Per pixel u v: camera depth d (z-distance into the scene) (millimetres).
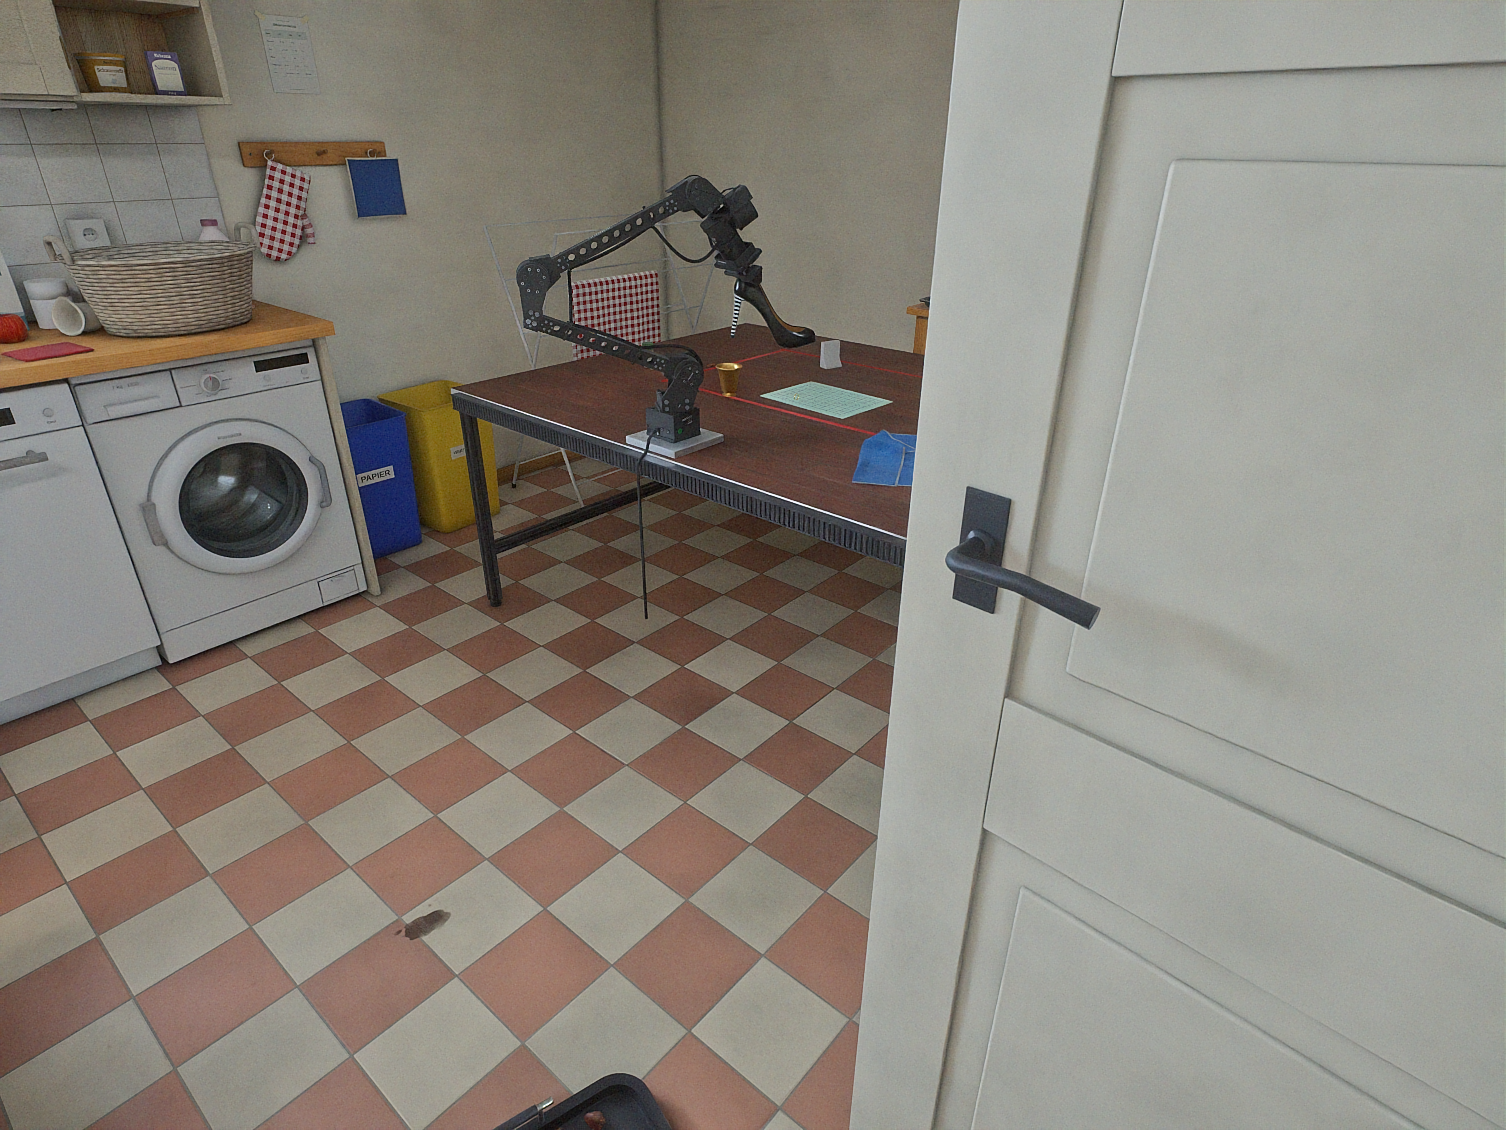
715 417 2227
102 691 2349
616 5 3527
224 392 2338
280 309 2594
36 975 1560
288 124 2747
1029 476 655
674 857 1824
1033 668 717
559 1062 1420
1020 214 595
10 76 1993
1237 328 525
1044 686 715
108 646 2271
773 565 3061
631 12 3591
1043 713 720
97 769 2063
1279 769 599
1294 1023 653
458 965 1584
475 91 3182
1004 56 568
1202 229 521
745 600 2830
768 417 2230
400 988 1541
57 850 1830
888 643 2597
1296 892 612
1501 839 513
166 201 2555
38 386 2001
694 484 1862
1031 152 576
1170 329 552
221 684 2382
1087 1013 791
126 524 2256
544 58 3353
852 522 1637
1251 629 577
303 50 2716
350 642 2582
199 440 2292
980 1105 946
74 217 2404
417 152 3086
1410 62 431
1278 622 563
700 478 1841
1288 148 483
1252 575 565
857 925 1670
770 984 1553
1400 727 532
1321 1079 646
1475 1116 581
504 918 1679
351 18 2795
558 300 3739
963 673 763
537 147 3444
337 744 2153
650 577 2973
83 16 2294
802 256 3625
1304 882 605
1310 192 478
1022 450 652
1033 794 751
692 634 2636
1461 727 509
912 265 3311
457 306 3383
